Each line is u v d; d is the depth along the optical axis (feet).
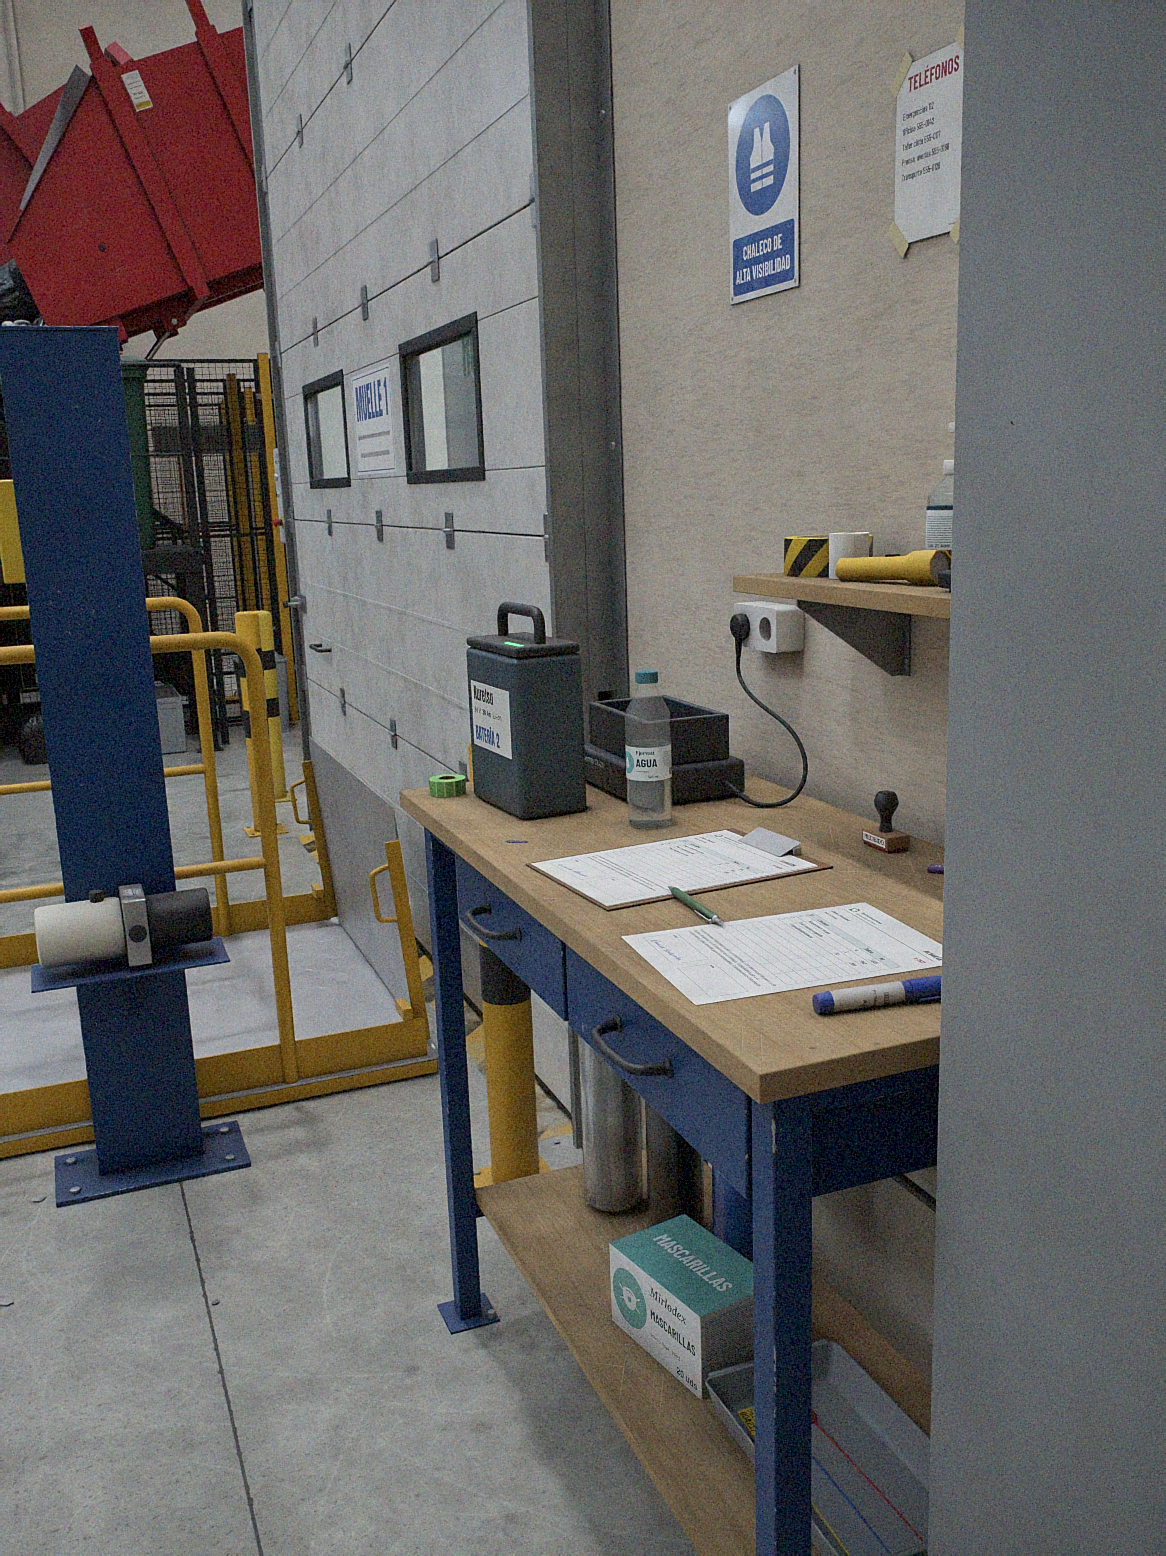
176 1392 7.212
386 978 12.411
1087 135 2.751
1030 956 3.210
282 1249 8.538
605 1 8.021
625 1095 7.148
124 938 8.778
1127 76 2.638
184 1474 6.605
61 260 25.427
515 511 9.632
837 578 5.583
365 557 14.236
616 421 8.564
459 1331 7.629
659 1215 6.929
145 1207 9.105
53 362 8.389
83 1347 7.625
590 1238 7.103
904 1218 6.515
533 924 5.608
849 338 6.108
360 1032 10.729
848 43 5.863
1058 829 3.069
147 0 40.663
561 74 8.196
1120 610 2.815
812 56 6.128
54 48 39.999
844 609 5.813
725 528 7.413
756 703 6.808
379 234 12.231
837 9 5.910
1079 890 3.027
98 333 8.452
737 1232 6.502
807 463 6.557
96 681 8.839
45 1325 7.841
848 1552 4.959
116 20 40.459
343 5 12.498
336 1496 6.423
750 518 7.141
